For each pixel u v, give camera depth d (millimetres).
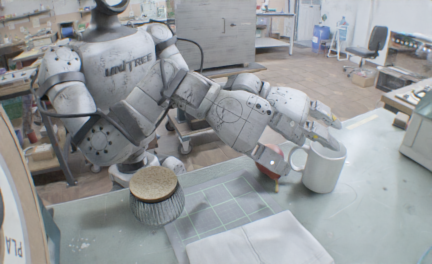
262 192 478
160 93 363
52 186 1581
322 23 5117
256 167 555
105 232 396
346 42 4626
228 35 1644
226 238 371
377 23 3805
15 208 135
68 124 352
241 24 1648
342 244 349
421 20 2971
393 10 3412
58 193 1521
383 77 2974
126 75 482
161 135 2212
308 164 470
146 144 614
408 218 366
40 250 151
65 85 360
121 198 475
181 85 339
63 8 4196
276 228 385
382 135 639
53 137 1401
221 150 1982
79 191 1556
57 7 4137
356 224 381
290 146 623
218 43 1642
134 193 379
